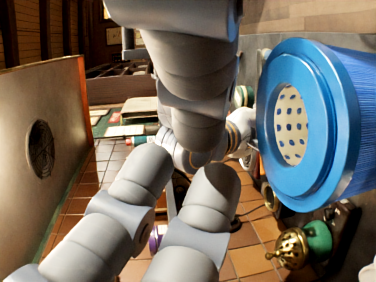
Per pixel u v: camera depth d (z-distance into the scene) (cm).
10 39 196.4
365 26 109.5
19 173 54.8
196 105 6.2
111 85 221.0
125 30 26.4
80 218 70.8
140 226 6.0
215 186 6.7
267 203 64.2
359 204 36.3
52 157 78.6
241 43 94.2
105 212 6.1
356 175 16.5
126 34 26.6
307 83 18.3
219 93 5.6
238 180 7.2
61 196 83.5
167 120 30.6
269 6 229.9
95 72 308.8
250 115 40.2
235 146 37.7
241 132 38.6
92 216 5.7
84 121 124.2
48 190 72.7
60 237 61.4
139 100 195.9
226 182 6.8
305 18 171.4
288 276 48.5
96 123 167.9
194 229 5.9
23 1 227.0
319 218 44.7
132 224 5.9
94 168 103.4
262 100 27.7
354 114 14.7
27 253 50.9
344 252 39.0
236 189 6.9
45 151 72.9
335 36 39.8
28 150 61.1
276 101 26.5
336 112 15.8
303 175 19.9
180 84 5.1
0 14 185.7
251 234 64.5
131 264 54.7
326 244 38.9
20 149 56.7
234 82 6.2
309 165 18.9
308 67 17.9
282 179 23.9
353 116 14.6
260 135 29.1
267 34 70.5
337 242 37.7
